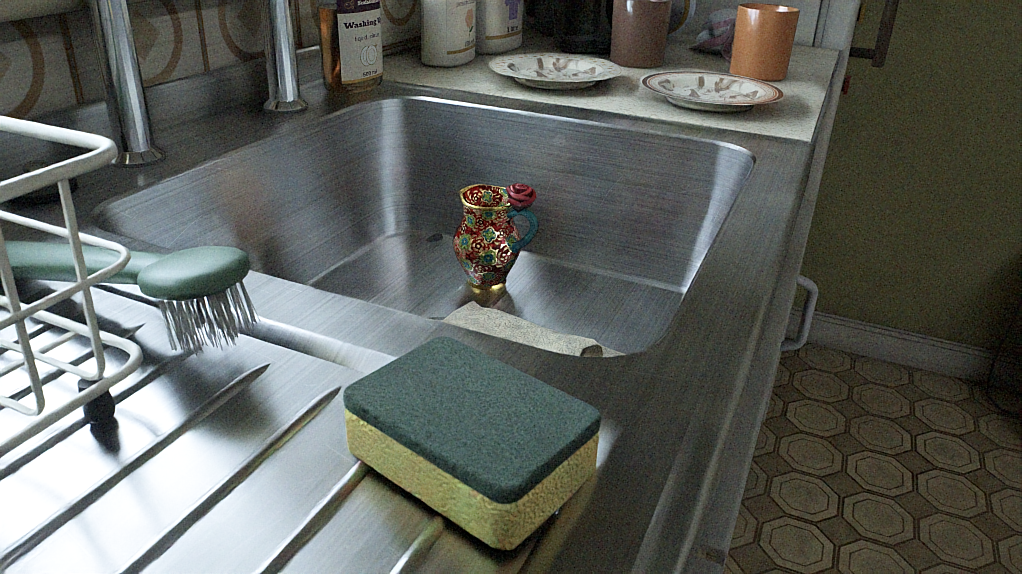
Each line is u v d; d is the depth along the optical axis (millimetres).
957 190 1824
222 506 299
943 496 1588
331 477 317
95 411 335
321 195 801
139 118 623
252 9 811
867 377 1987
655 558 273
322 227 811
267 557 275
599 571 269
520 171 855
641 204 810
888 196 1897
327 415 354
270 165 722
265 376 380
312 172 782
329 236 825
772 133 782
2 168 589
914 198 1873
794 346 1394
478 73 987
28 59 596
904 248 1934
